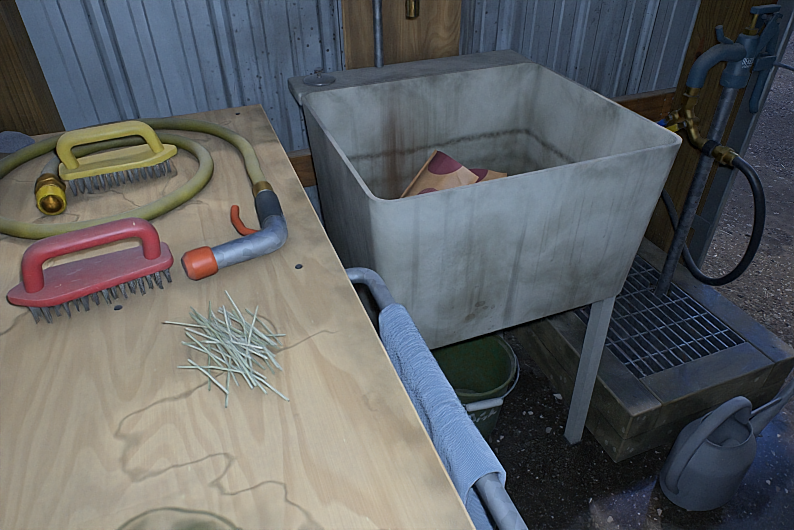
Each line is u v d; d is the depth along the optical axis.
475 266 0.928
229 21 1.188
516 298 1.021
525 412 1.549
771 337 1.508
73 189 0.801
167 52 1.172
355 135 1.231
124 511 0.421
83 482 0.441
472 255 0.909
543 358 1.645
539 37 1.469
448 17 1.288
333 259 0.678
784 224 2.308
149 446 0.467
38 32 1.073
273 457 0.457
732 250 2.165
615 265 1.071
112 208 0.781
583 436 1.485
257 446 0.466
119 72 1.177
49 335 0.576
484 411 1.384
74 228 0.709
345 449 0.463
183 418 0.490
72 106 1.164
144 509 0.422
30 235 0.707
